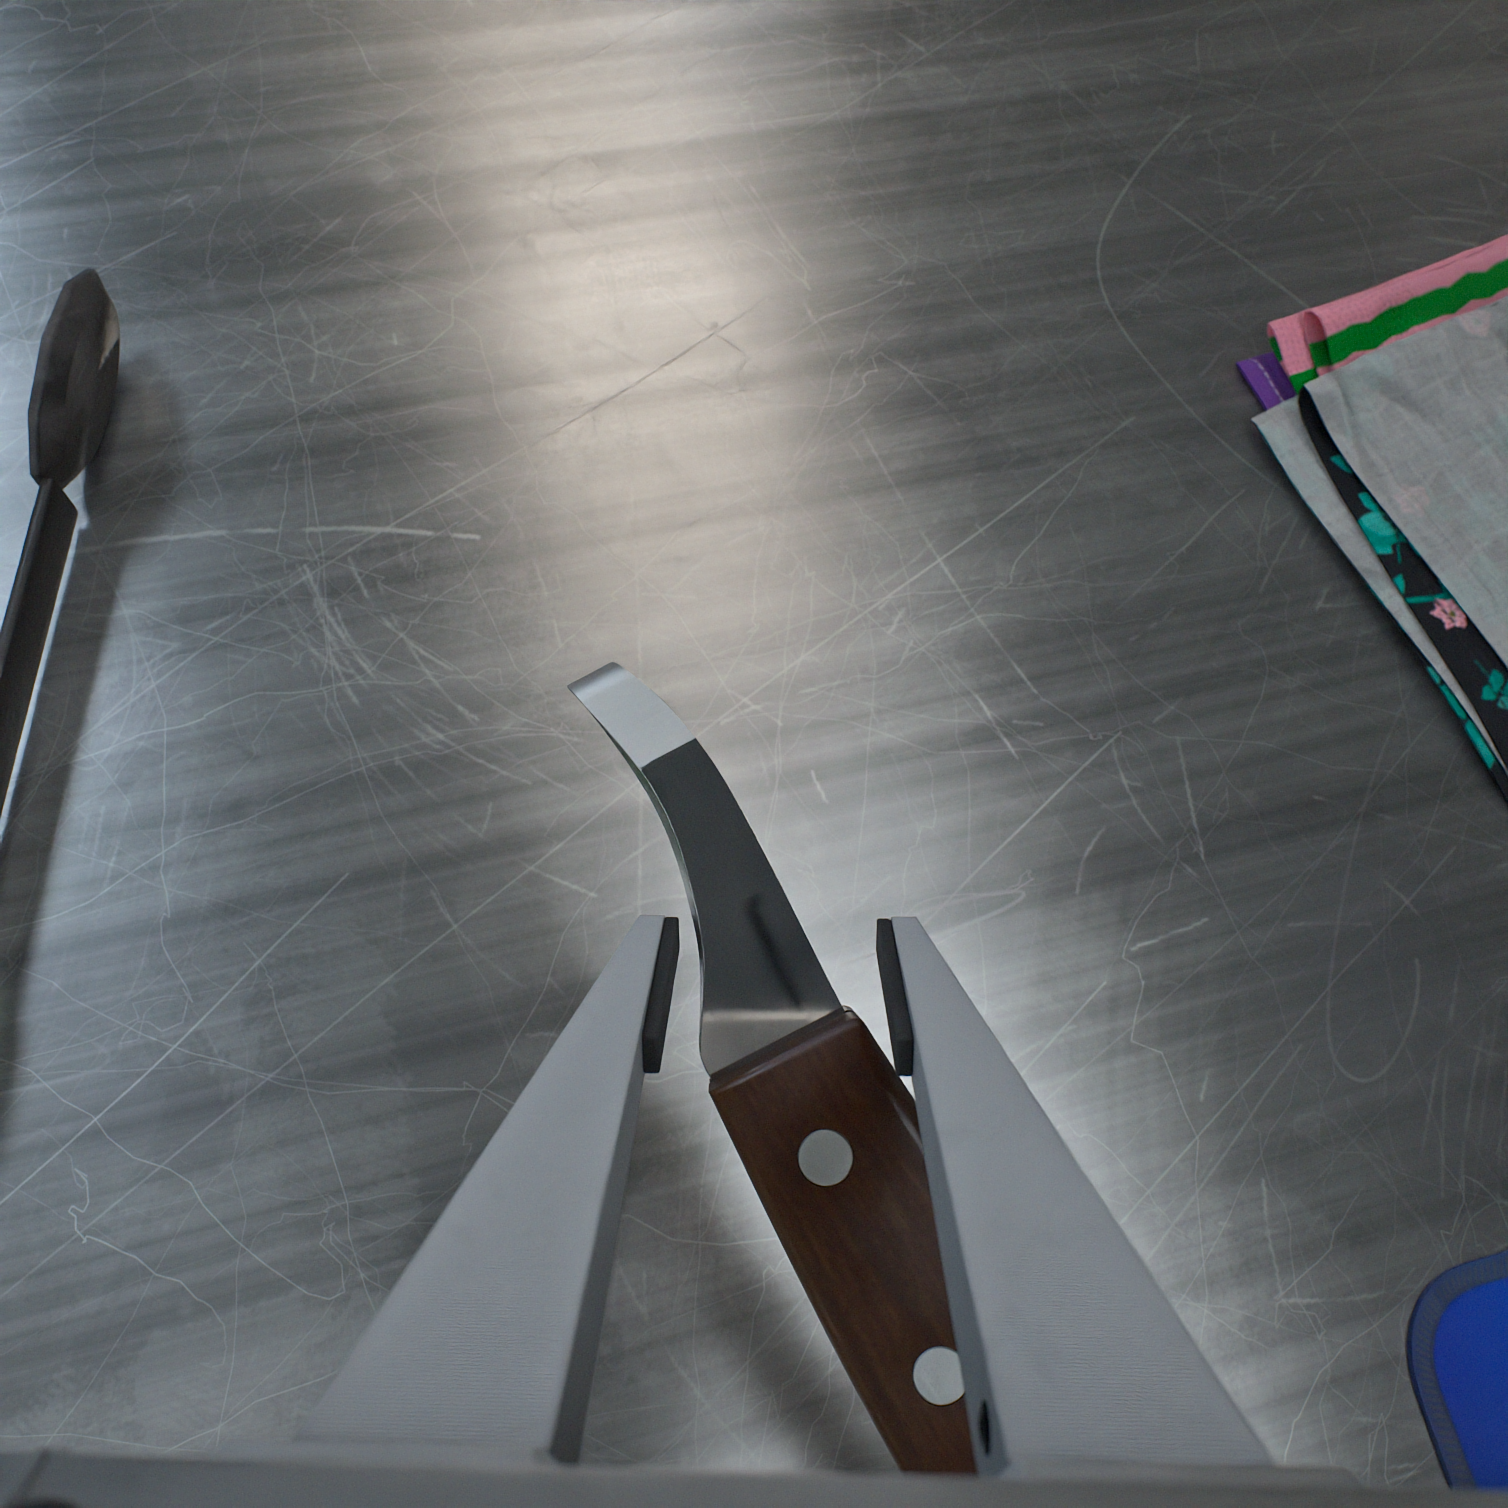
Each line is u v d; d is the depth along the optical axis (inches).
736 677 12.37
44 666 11.74
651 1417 10.08
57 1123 10.41
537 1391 3.70
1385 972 11.96
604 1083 5.34
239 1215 10.30
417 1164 10.56
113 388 12.56
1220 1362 10.63
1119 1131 11.21
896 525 13.14
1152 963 11.78
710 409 13.41
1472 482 13.41
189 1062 10.67
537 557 12.61
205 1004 10.84
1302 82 15.94
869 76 15.27
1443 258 15.14
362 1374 3.77
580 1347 4.05
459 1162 10.60
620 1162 5.07
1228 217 15.04
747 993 6.69
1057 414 13.82
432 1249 4.32
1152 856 12.14
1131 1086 11.36
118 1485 2.56
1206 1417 3.58
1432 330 13.75
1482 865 12.44
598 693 6.98
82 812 11.31
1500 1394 10.69
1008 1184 4.64
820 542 12.98
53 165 13.68
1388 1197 11.24
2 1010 10.67
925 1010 5.94
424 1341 3.90
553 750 11.93
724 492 13.08
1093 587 13.11
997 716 12.50
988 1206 4.51
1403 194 15.44
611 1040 5.70
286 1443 3.44
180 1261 10.14
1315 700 12.90
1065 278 14.48
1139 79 15.68
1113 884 12.01
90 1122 10.43
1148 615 13.06
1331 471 13.50
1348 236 15.12
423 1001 11.02
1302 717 12.82
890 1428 6.17
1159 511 13.51
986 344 14.05
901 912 11.71
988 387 13.86
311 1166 10.48
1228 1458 3.44
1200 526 13.50
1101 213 14.87
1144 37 15.94
